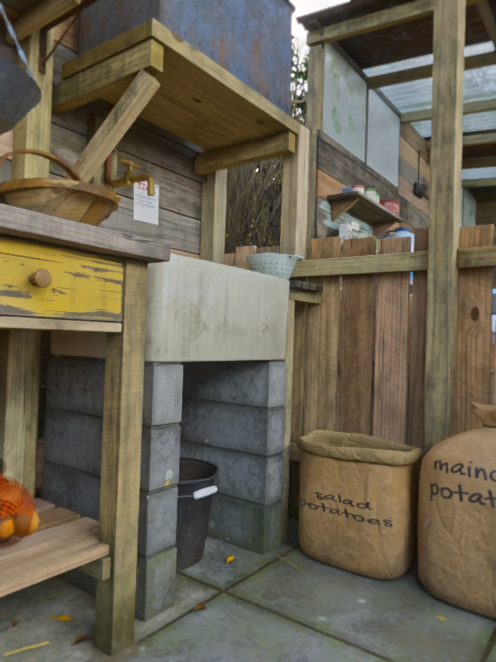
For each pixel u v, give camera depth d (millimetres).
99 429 1272
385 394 1691
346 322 1785
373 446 1599
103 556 1034
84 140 1655
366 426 1726
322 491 1487
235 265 2113
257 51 1641
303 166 1868
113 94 1580
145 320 1085
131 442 1058
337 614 1218
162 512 1192
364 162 3283
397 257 1646
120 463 1036
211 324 1310
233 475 1618
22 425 1343
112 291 1019
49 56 1426
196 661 1023
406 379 1654
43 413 1551
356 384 1754
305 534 1522
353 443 1641
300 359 1891
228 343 1370
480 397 1515
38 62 1440
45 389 1555
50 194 1000
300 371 1889
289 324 1662
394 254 1652
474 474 1235
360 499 1413
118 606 1037
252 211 4587
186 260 1228
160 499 1186
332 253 1828
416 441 1624
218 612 1209
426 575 1311
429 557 1302
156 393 1171
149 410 1168
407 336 1656
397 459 1368
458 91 1530
